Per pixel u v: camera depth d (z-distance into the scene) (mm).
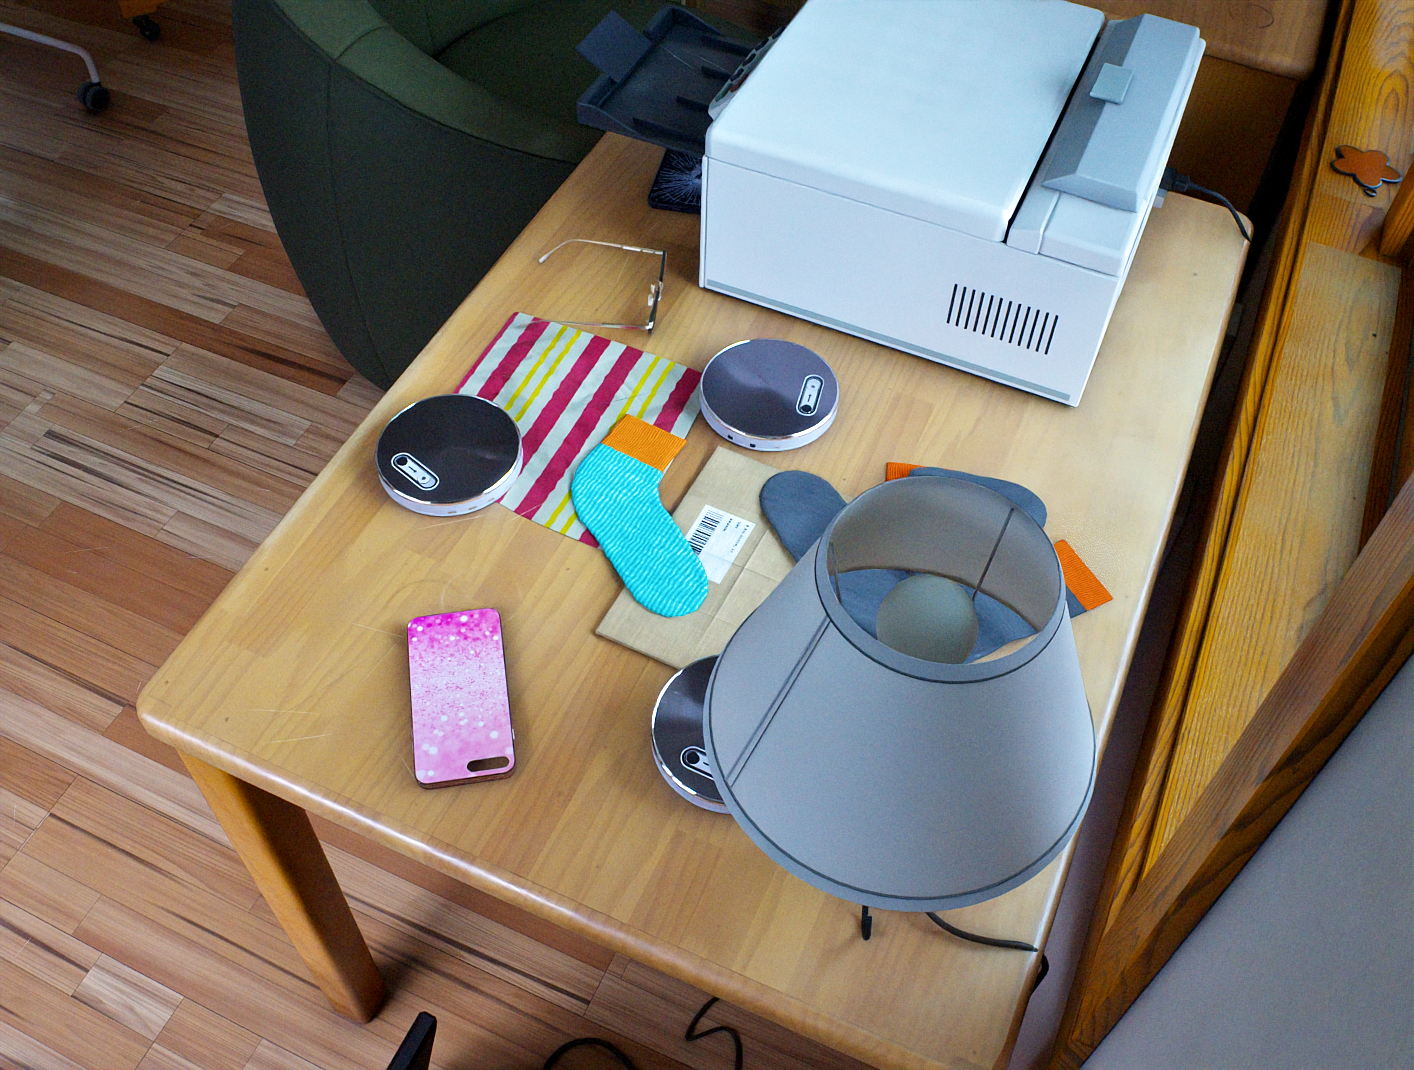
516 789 1046
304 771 1050
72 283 2500
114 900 1753
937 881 776
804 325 1380
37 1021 1650
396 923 1746
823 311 1356
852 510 788
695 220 1480
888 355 1355
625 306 1391
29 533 2129
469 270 1924
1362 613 549
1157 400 1326
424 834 1021
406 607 1150
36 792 1847
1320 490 1221
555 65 2217
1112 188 1183
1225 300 1423
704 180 1297
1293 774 605
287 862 1292
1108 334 1384
